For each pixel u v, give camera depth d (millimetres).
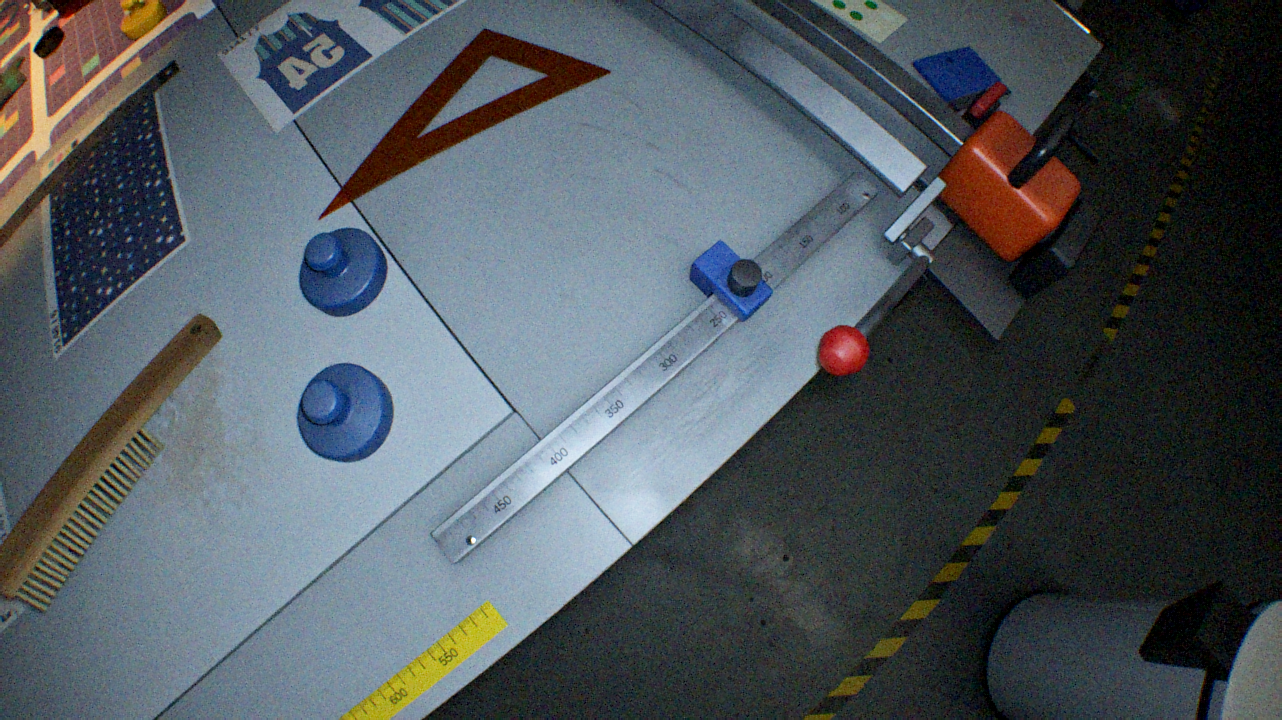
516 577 359
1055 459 1254
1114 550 1170
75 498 289
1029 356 1344
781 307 422
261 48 519
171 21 551
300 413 368
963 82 501
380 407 371
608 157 463
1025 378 1324
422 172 458
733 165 462
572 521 371
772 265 419
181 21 549
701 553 1192
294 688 326
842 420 1287
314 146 470
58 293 422
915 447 1267
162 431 381
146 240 439
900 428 1282
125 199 456
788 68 443
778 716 1074
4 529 342
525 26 517
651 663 1115
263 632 337
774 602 1157
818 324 418
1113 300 1408
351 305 401
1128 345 1361
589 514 373
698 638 1133
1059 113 1649
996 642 1081
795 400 1302
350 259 402
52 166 478
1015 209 384
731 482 1241
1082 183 1547
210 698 317
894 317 1372
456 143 467
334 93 491
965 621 1132
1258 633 476
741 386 402
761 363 408
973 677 1086
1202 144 1679
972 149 386
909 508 1221
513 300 421
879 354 1340
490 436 388
